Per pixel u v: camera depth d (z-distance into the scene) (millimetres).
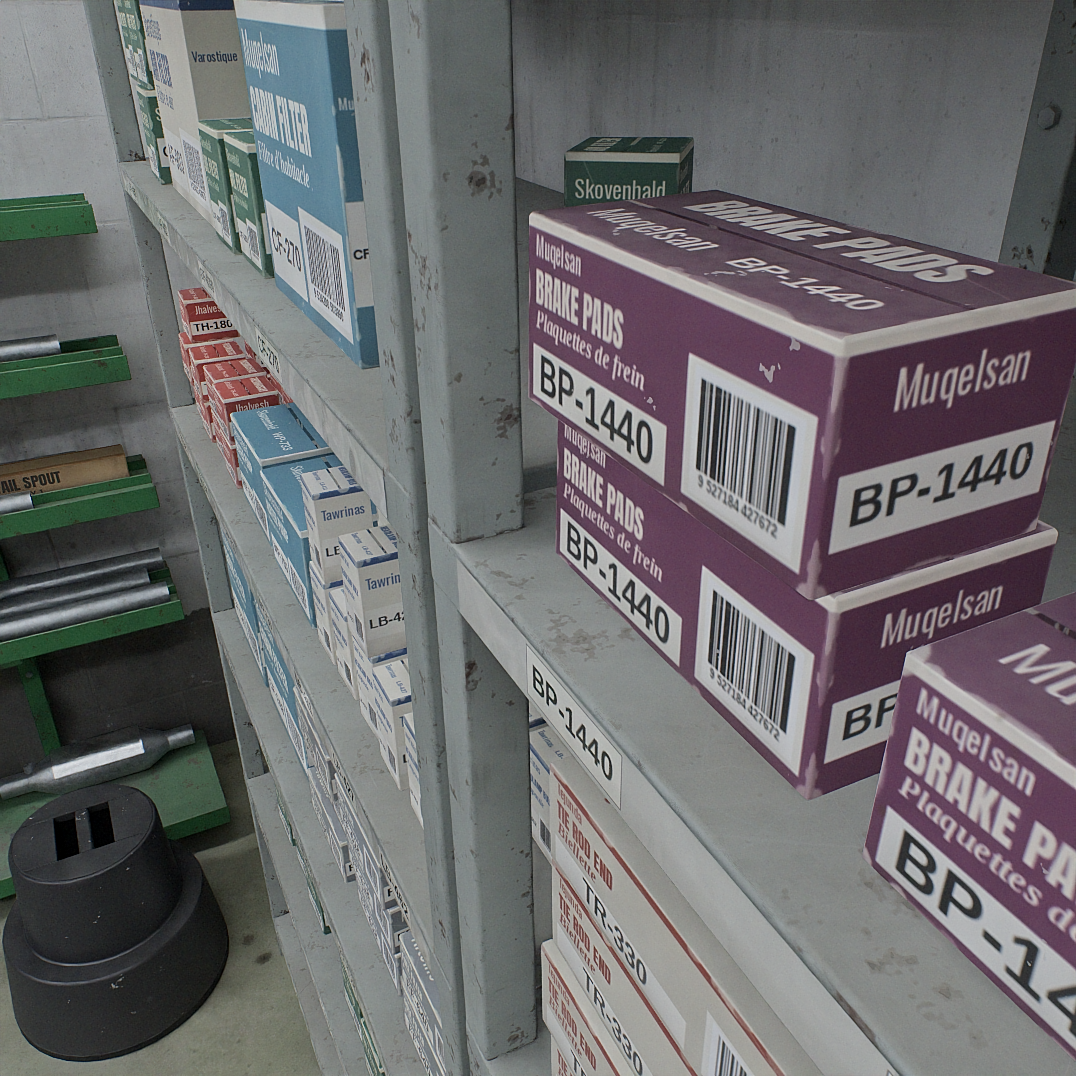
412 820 795
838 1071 255
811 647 282
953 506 275
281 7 618
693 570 332
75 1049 1968
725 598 318
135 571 2295
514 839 543
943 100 702
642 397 318
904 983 248
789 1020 271
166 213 1092
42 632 2146
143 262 1470
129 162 1402
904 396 248
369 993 1096
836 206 815
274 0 639
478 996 598
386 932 1063
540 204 1115
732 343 270
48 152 2027
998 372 260
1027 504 289
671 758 320
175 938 1998
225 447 1336
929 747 248
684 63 951
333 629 940
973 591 293
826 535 256
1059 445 528
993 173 679
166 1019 2015
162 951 1975
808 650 284
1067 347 268
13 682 2463
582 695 351
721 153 931
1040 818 222
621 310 318
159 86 1138
